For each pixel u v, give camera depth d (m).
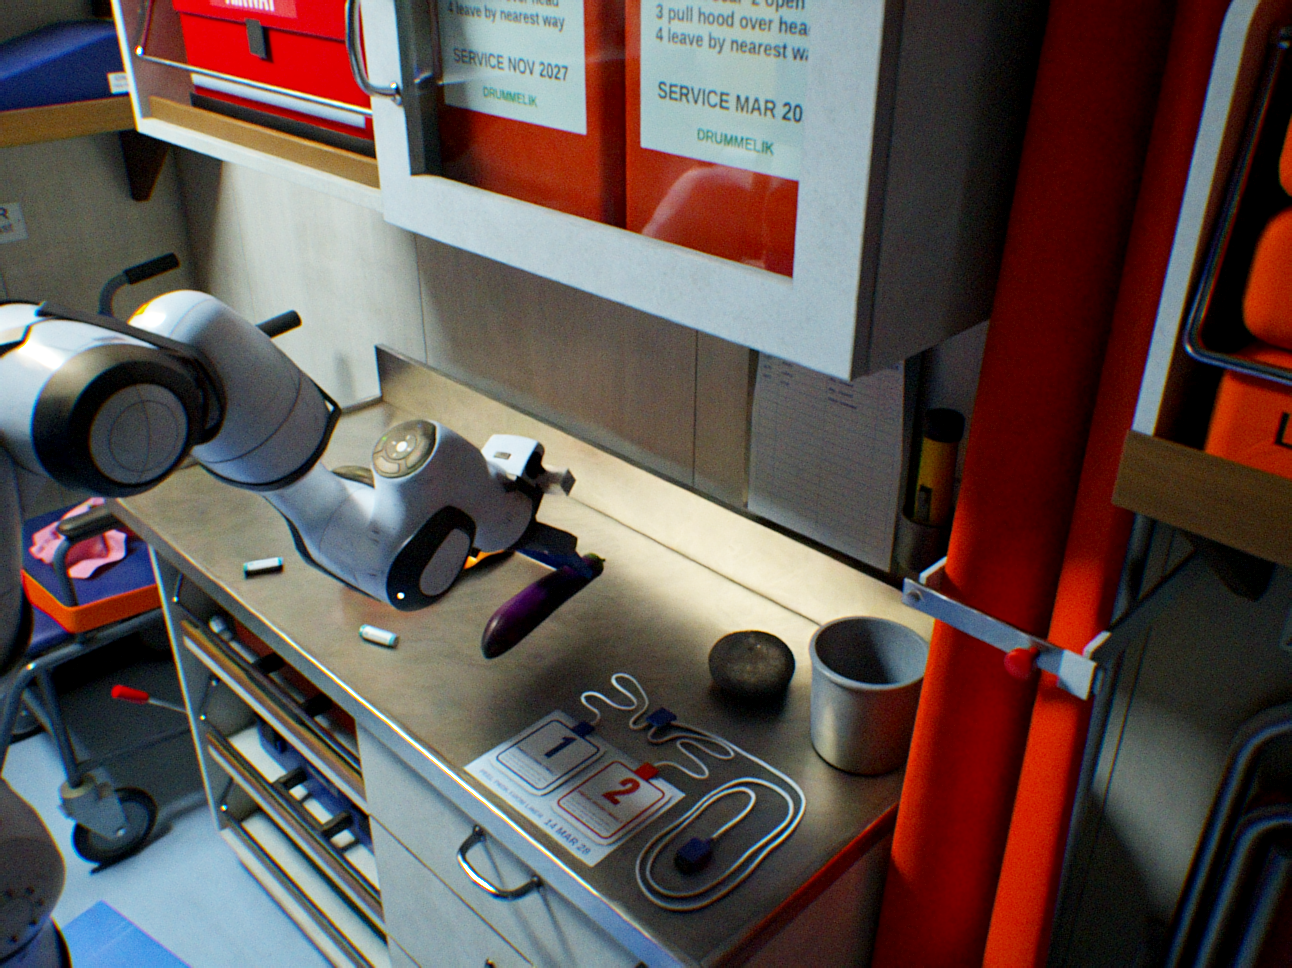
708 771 1.175
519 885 1.189
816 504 1.346
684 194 0.917
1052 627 0.914
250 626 1.427
